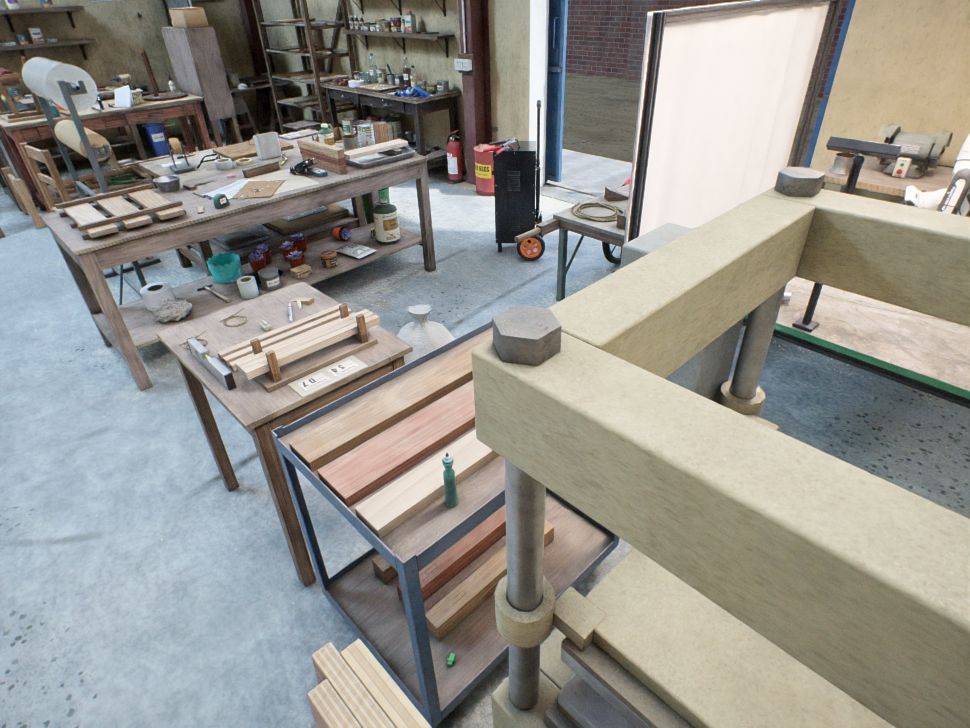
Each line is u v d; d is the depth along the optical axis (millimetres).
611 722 829
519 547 697
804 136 2826
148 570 2040
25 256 4513
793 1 2243
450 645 1621
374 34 5811
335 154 3323
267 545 2114
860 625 365
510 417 561
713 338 774
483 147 5235
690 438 446
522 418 546
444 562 1769
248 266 3676
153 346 3316
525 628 762
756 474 412
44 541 2163
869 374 2867
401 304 3644
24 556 2109
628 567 848
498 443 597
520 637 775
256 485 2369
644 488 461
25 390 2990
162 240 2742
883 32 3083
